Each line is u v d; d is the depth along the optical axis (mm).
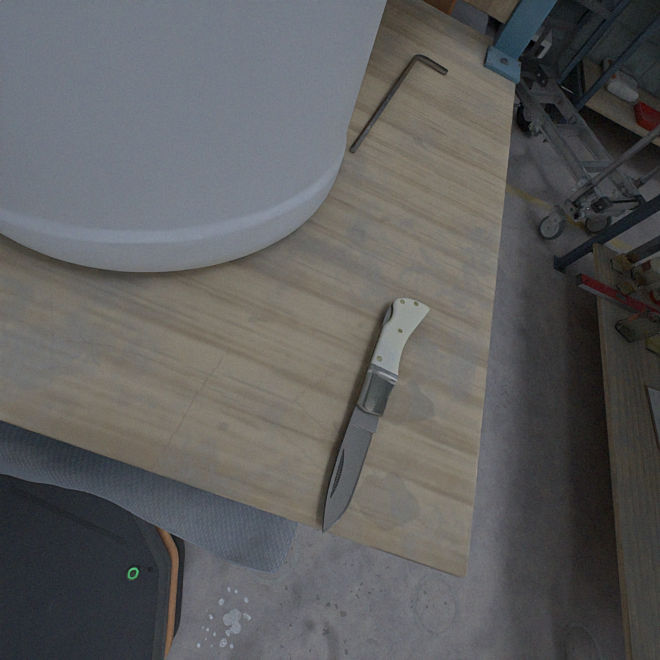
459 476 151
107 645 515
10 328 125
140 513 256
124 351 133
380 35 287
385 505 137
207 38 71
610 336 1200
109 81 71
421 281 190
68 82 69
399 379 162
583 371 1368
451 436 157
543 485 1113
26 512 549
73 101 73
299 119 105
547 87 1775
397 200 211
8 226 110
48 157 84
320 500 131
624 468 987
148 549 573
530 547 1019
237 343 147
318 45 88
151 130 83
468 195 233
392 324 162
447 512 143
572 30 1650
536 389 1264
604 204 1400
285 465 133
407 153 233
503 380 1238
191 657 720
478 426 163
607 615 1002
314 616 806
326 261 177
